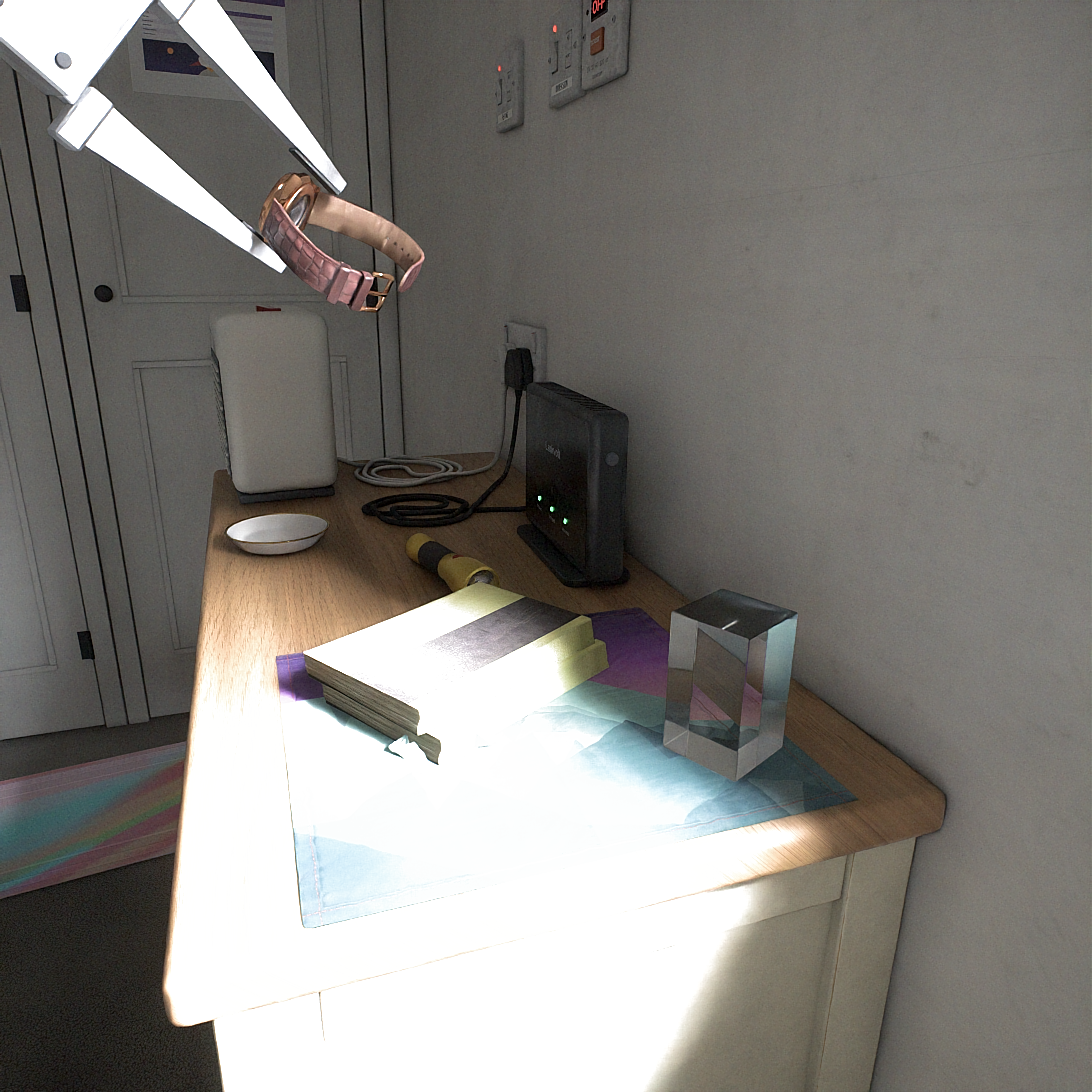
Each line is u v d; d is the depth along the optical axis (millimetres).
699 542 694
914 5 427
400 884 381
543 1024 437
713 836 415
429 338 1626
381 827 419
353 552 812
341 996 380
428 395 1690
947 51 411
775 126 544
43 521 1814
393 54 1684
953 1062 475
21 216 1629
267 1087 378
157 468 1856
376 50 1742
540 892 380
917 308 445
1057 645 385
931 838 474
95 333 1736
